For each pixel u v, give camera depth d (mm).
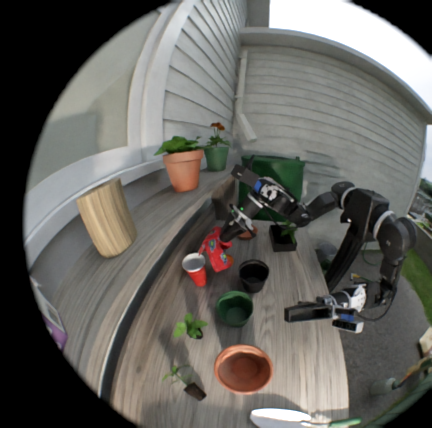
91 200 70
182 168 271
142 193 291
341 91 844
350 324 220
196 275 391
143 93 168
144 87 157
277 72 816
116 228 108
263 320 354
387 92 646
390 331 717
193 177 306
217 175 465
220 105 736
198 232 583
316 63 688
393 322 794
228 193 734
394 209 1508
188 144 272
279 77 853
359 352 657
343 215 452
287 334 314
